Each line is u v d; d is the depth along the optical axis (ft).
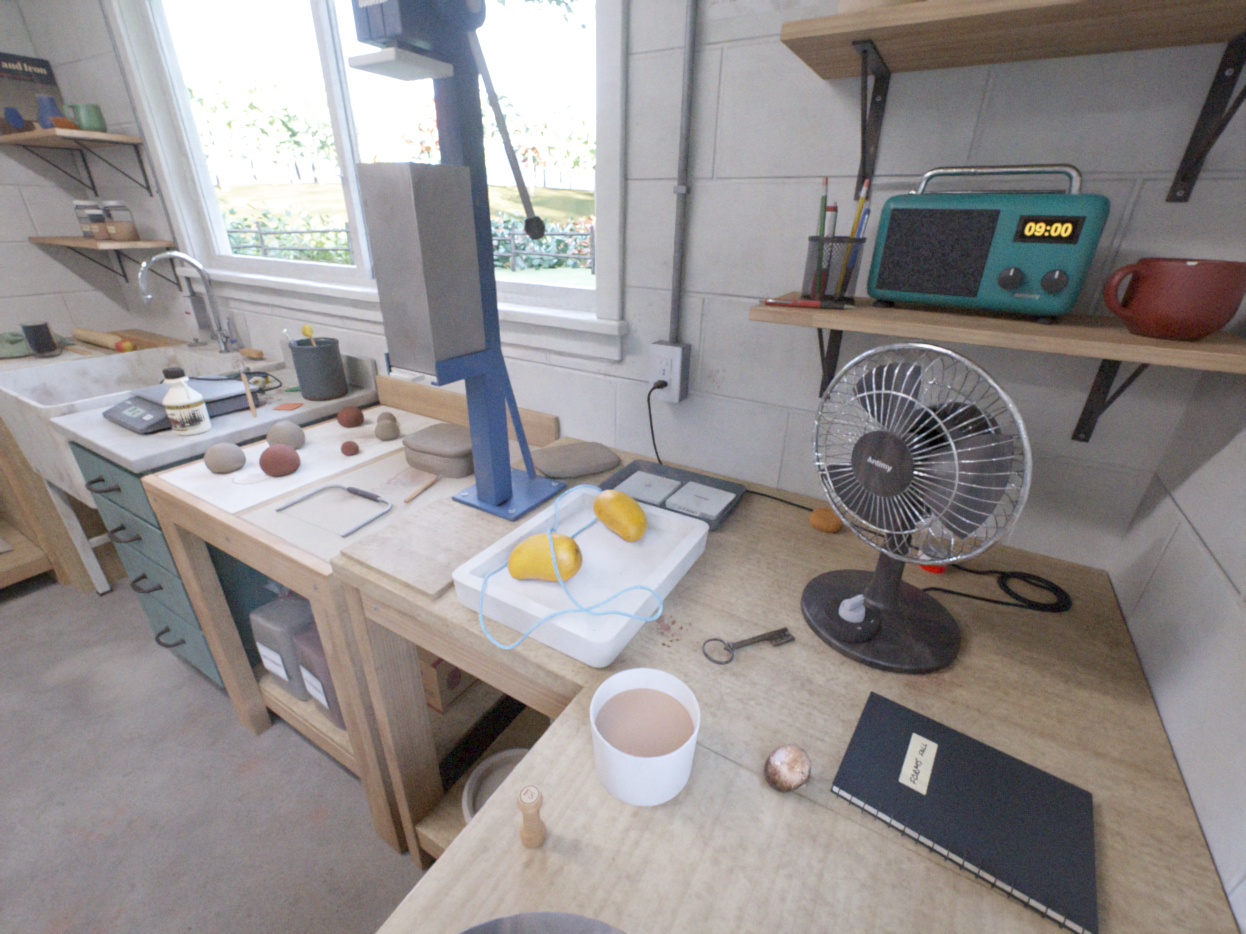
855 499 2.217
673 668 2.268
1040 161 2.523
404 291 2.559
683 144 3.231
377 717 3.432
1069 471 2.897
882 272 2.614
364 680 3.437
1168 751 1.951
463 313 2.708
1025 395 2.876
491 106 2.440
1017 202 2.249
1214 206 2.300
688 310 3.666
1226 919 1.482
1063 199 2.169
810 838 1.656
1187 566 2.197
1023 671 2.286
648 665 2.280
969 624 2.547
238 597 4.970
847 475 2.340
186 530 4.159
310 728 4.633
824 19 2.114
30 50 6.831
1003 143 2.566
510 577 2.662
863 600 2.390
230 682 4.847
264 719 5.083
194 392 4.443
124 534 4.963
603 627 2.247
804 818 1.711
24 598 6.772
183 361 6.882
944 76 2.587
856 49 2.258
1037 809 1.709
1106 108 2.357
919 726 1.981
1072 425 2.819
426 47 2.320
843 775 1.802
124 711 5.288
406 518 3.257
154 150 6.188
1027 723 2.050
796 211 3.117
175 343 7.458
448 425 4.533
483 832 1.656
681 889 1.525
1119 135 2.366
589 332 3.973
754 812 1.726
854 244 2.551
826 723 2.034
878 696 2.102
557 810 1.720
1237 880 1.523
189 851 4.151
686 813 1.719
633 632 2.395
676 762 1.667
